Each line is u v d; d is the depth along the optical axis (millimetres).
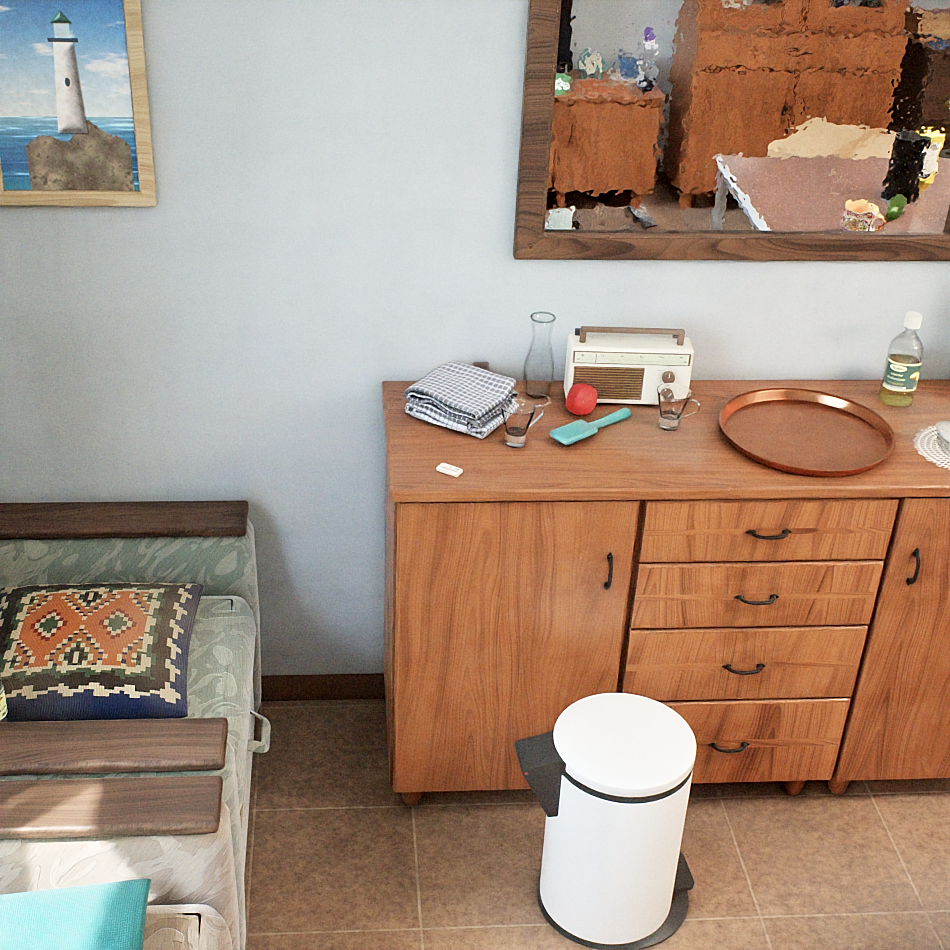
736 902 2767
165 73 2467
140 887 2101
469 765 2831
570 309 2768
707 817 2966
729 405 2735
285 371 2796
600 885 2568
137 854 2134
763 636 2706
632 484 2497
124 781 2184
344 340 2769
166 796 2159
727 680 2759
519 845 2879
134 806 2138
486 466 2535
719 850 2885
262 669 3196
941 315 2834
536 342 2802
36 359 2743
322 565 3054
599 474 2523
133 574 2855
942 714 2849
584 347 2687
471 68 2501
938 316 2835
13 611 2638
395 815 2941
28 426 2821
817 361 2871
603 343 2702
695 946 2669
